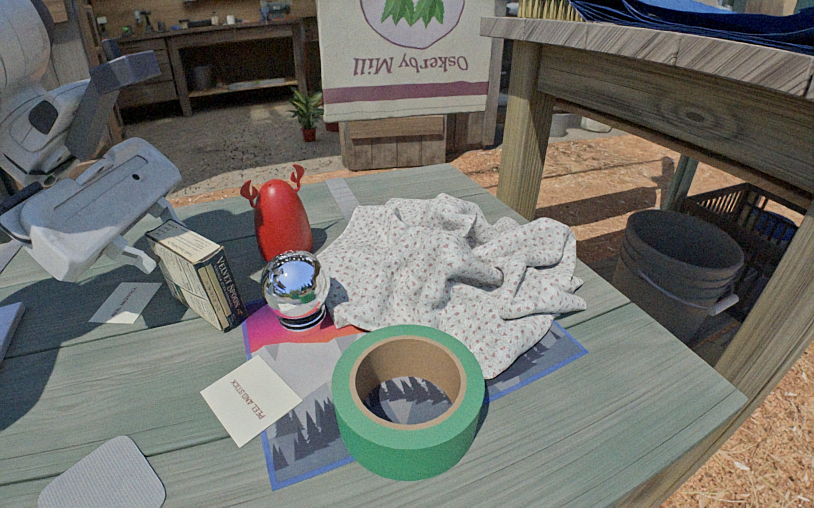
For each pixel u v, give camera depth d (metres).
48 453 0.241
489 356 0.320
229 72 4.244
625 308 0.391
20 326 0.357
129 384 0.305
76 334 0.353
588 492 0.232
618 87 0.519
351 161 2.220
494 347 0.321
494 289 0.390
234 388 0.307
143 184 0.378
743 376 0.399
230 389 0.306
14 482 0.219
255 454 0.259
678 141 0.512
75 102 0.279
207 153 2.638
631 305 0.394
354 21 0.806
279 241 0.445
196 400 0.297
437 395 0.306
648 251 0.676
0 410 0.266
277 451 0.262
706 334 0.777
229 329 0.370
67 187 0.299
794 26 0.354
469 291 0.353
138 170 0.383
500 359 0.317
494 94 2.377
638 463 0.245
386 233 0.505
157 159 0.414
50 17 0.257
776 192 0.384
